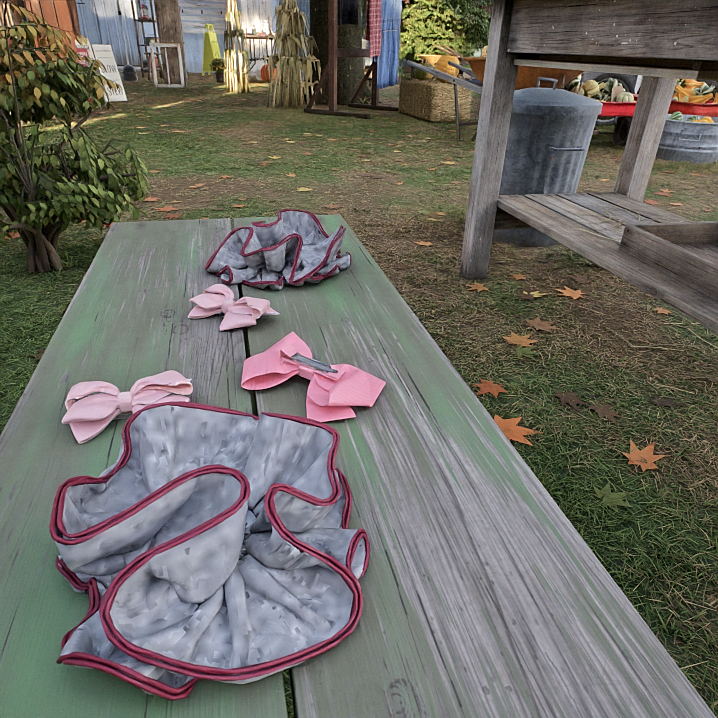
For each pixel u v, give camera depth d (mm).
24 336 1380
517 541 315
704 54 886
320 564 267
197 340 514
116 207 1603
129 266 676
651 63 1109
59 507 254
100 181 1612
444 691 240
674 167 3684
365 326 550
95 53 6235
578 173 2043
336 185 2937
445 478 359
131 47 14208
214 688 239
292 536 253
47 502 331
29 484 344
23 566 290
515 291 1731
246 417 356
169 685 237
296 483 310
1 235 1578
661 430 1111
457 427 408
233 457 342
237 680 229
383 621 269
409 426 407
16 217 1681
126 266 675
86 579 275
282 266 631
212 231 809
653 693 242
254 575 265
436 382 461
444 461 374
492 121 1566
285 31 6188
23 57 1465
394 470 364
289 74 6384
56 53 1531
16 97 1335
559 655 256
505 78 1515
